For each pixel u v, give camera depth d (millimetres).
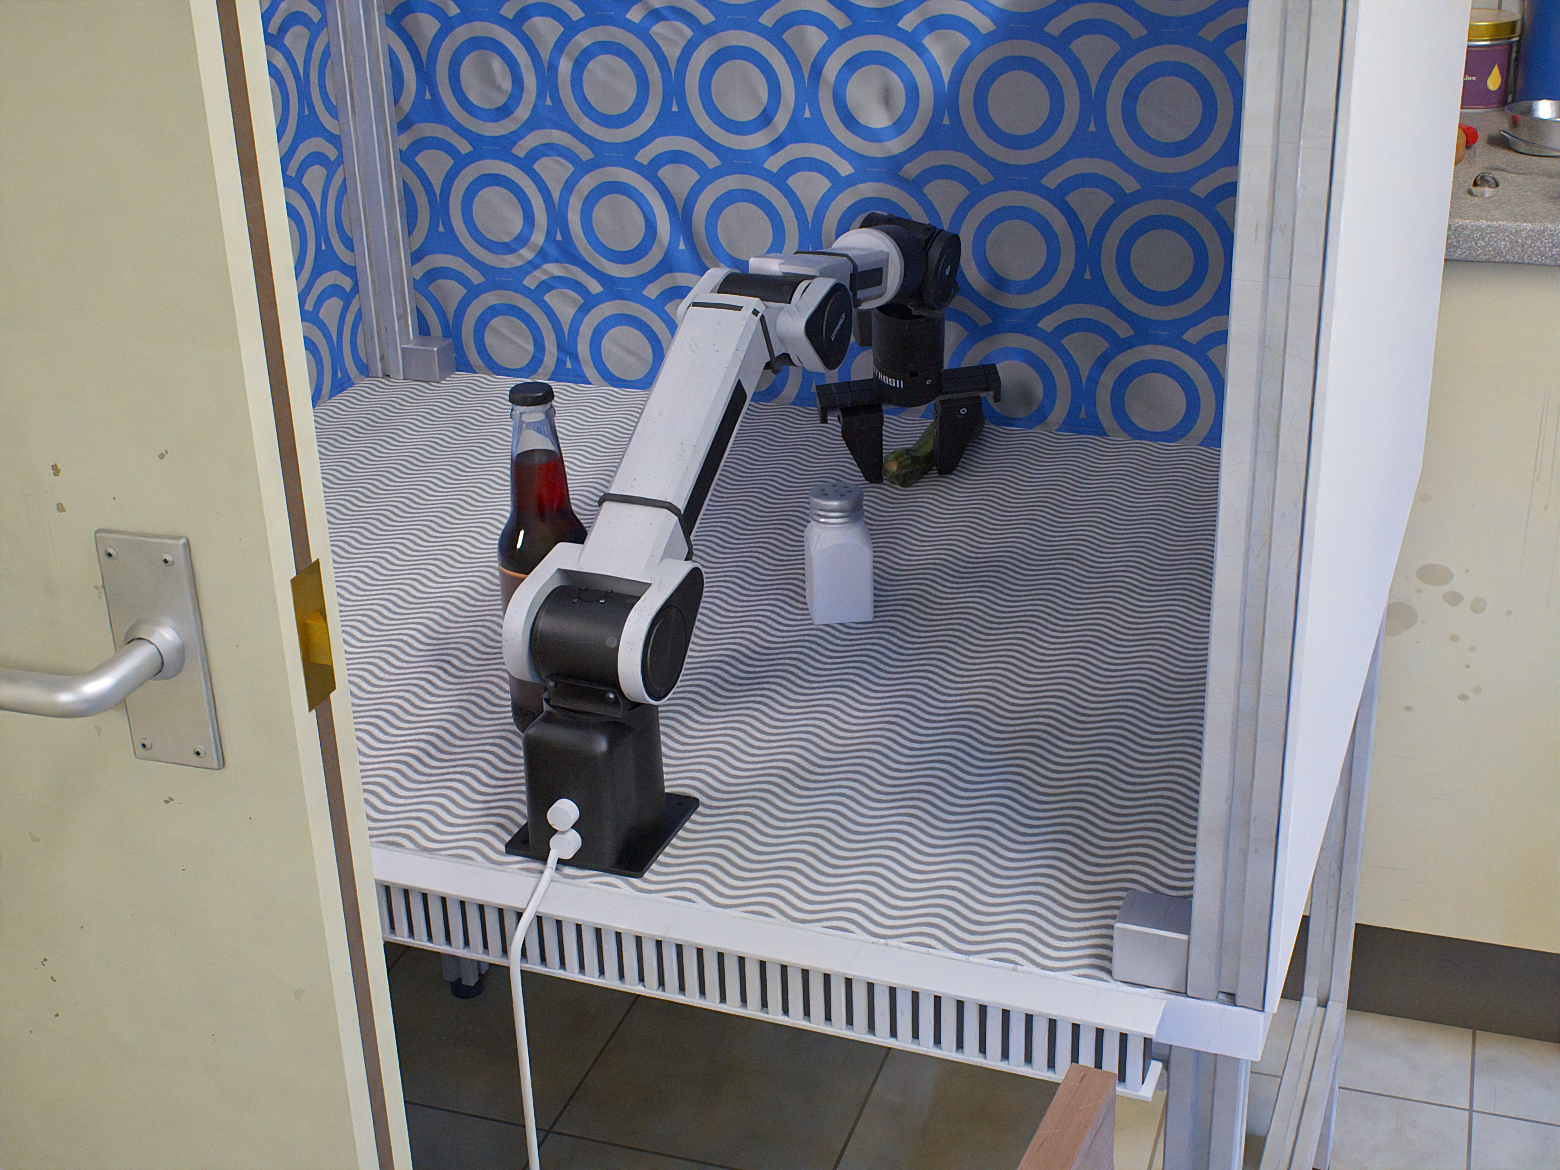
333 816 867
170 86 728
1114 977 1073
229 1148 945
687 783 1278
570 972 1169
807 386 1906
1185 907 1071
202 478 794
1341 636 1142
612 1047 2230
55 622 847
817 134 1804
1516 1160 2021
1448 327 1862
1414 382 1483
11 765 889
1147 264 1742
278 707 829
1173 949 1053
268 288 777
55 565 835
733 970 1124
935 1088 2149
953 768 1285
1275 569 948
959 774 1278
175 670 826
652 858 1191
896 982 1085
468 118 1924
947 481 1731
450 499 1728
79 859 899
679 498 1208
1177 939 1050
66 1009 941
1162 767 1278
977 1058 1087
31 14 734
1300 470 925
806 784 1272
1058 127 1723
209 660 830
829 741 1322
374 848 1224
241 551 802
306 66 1873
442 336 2032
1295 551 941
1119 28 1673
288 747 835
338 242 1957
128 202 753
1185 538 1605
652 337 1946
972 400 1662
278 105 1840
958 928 1123
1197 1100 1105
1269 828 1003
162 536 808
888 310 1587
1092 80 1697
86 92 740
